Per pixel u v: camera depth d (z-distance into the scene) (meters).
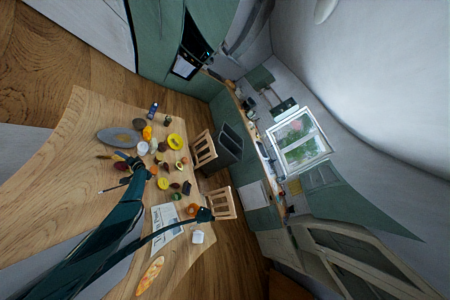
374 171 1.581
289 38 1.828
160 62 1.790
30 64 1.214
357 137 1.670
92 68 1.472
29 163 0.526
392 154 1.511
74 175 0.545
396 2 0.953
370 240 1.375
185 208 0.878
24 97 1.079
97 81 1.414
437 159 1.309
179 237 0.693
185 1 1.453
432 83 0.993
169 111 2.177
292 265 1.788
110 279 0.504
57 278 0.288
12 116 1.006
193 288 1.165
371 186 1.587
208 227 0.928
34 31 1.384
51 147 0.561
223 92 3.102
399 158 1.502
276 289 1.715
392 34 0.988
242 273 1.632
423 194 1.472
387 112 1.217
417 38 0.941
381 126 1.334
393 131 1.304
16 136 0.712
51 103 1.118
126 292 0.528
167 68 1.902
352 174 1.664
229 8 1.574
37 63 1.240
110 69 1.607
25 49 1.262
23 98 1.074
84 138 0.614
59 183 0.525
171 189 0.873
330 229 1.517
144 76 1.950
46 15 1.491
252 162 2.386
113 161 0.624
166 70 1.928
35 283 0.434
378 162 1.573
